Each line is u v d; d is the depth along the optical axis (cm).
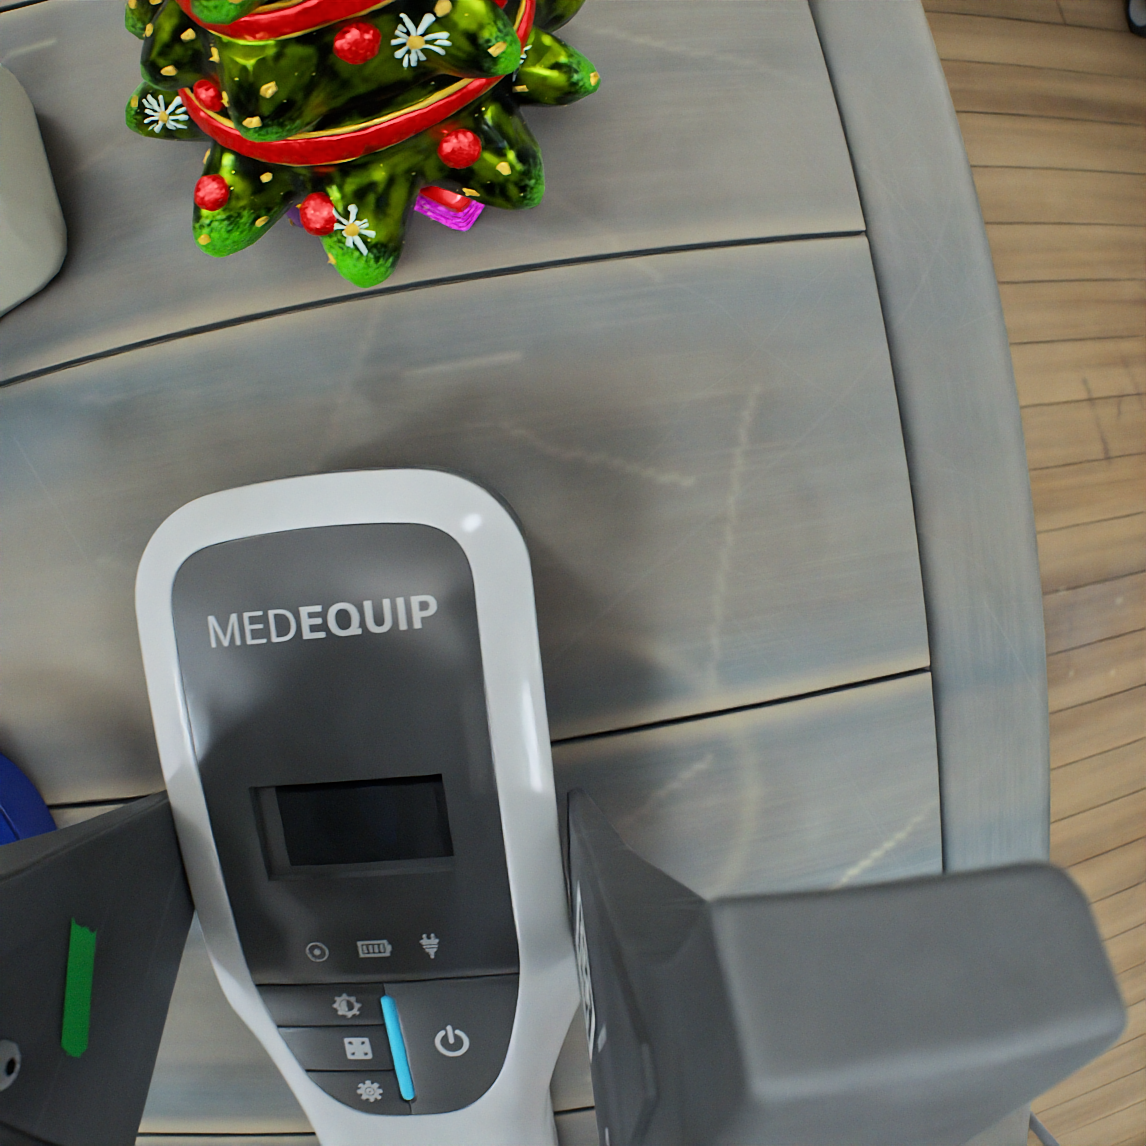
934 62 18.2
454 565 12.5
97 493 17.2
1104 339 111.3
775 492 18.6
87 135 16.5
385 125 11.7
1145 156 110.3
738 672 18.8
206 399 17.3
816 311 18.4
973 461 18.9
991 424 18.9
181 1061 18.3
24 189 14.0
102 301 16.9
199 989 18.2
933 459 18.8
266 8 9.0
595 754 18.6
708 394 18.3
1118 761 116.2
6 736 17.4
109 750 17.6
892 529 18.9
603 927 8.3
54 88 16.3
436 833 12.9
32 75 16.2
